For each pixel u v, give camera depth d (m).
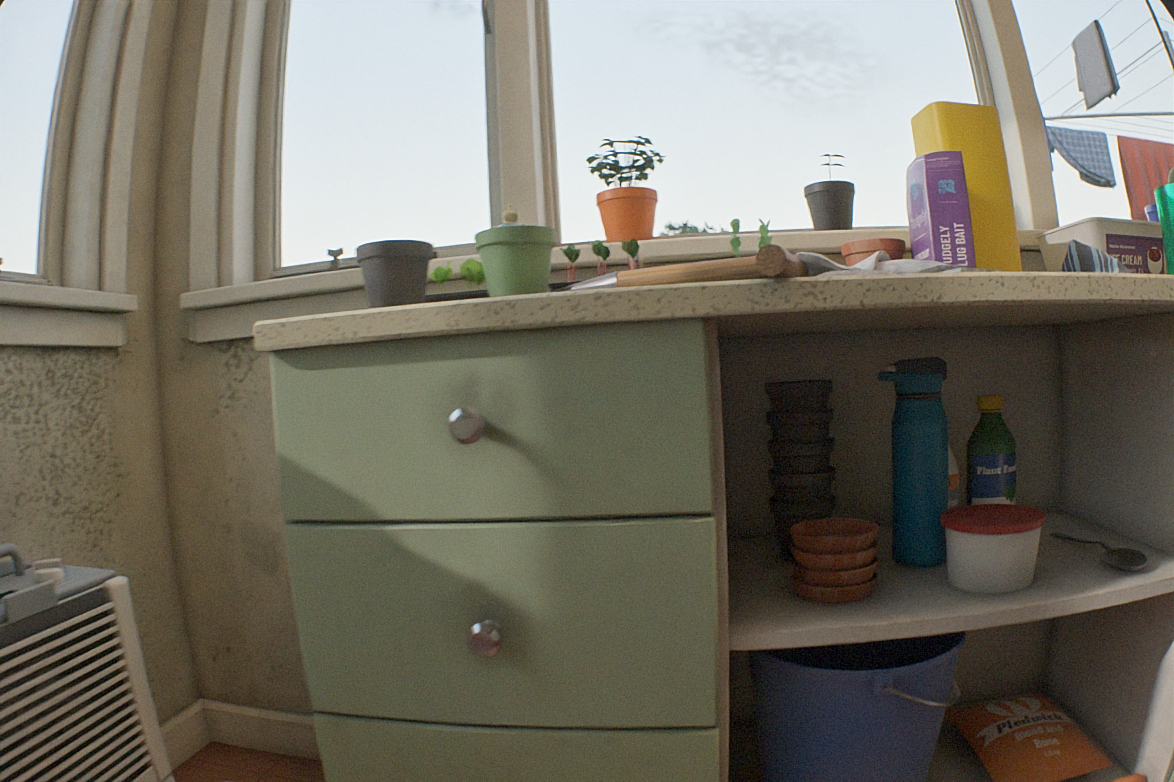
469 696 0.682
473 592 0.675
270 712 1.219
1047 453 1.012
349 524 0.693
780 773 0.781
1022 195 1.029
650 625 0.654
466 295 0.949
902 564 0.838
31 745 0.495
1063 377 0.994
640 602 0.654
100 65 1.013
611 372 0.648
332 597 0.697
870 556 0.729
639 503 0.650
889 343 1.043
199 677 1.250
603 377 0.649
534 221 1.118
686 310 0.621
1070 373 0.969
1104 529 0.851
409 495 0.679
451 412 0.669
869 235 1.004
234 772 1.124
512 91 1.113
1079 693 0.889
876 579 0.737
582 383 0.652
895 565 0.845
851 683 0.700
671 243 1.045
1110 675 0.800
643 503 0.649
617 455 0.650
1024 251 0.995
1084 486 0.931
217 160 1.178
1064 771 0.708
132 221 1.144
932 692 0.707
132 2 1.037
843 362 1.054
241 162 1.207
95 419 1.049
